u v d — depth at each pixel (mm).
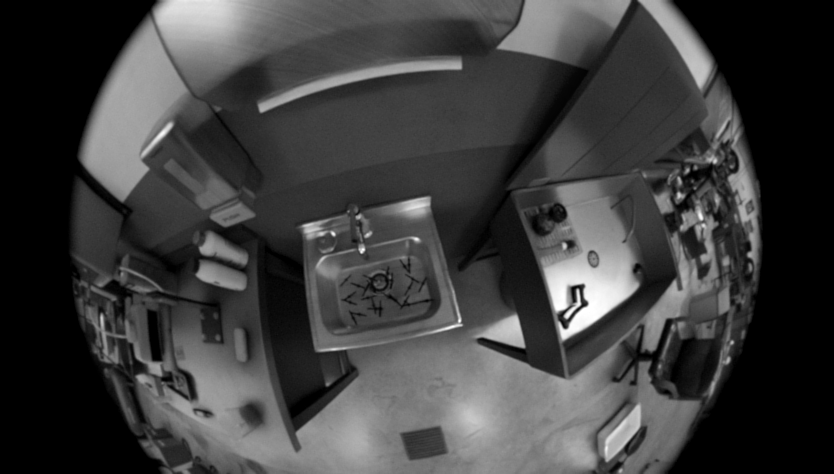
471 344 1240
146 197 217
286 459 823
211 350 409
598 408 928
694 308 951
